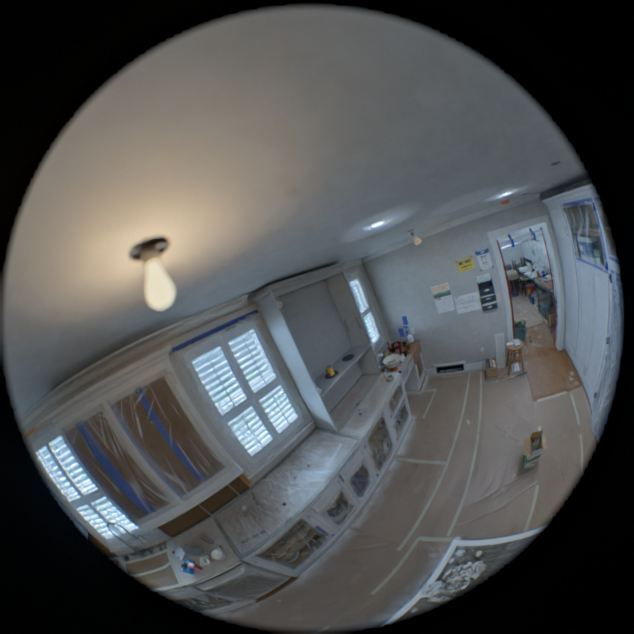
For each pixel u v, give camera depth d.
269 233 0.574
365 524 1.173
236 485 1.237
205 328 1.440
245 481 1.313
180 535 0.635
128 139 0.067
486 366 2.226
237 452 1.353
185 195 0.223
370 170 0.376
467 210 1.455
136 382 0.784
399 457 1.909
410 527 0.914
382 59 0.058
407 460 1.798
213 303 1.316
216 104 0.096
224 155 0.186
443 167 0.402
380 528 1.054
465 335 2.578
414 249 2.712
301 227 0.643
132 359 0.996
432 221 1.619
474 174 0.465
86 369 0.656
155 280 0.283
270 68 0.069
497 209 1.547
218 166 0.203
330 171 0.339
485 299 2.151
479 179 0.526
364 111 0.168
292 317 2.099
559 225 0.708
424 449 1.819
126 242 0.220
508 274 3.531
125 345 0.901
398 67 0.067
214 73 0.052
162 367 0.923
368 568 0.604
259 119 0.146
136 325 0.700
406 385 3.149
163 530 0.568
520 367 1.795
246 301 1.754
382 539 0.909
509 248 3.700
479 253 2.026
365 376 2.651
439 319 2.828
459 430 1.748
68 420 0.332
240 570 0.425
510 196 1.003
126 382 0.737
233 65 0.051
